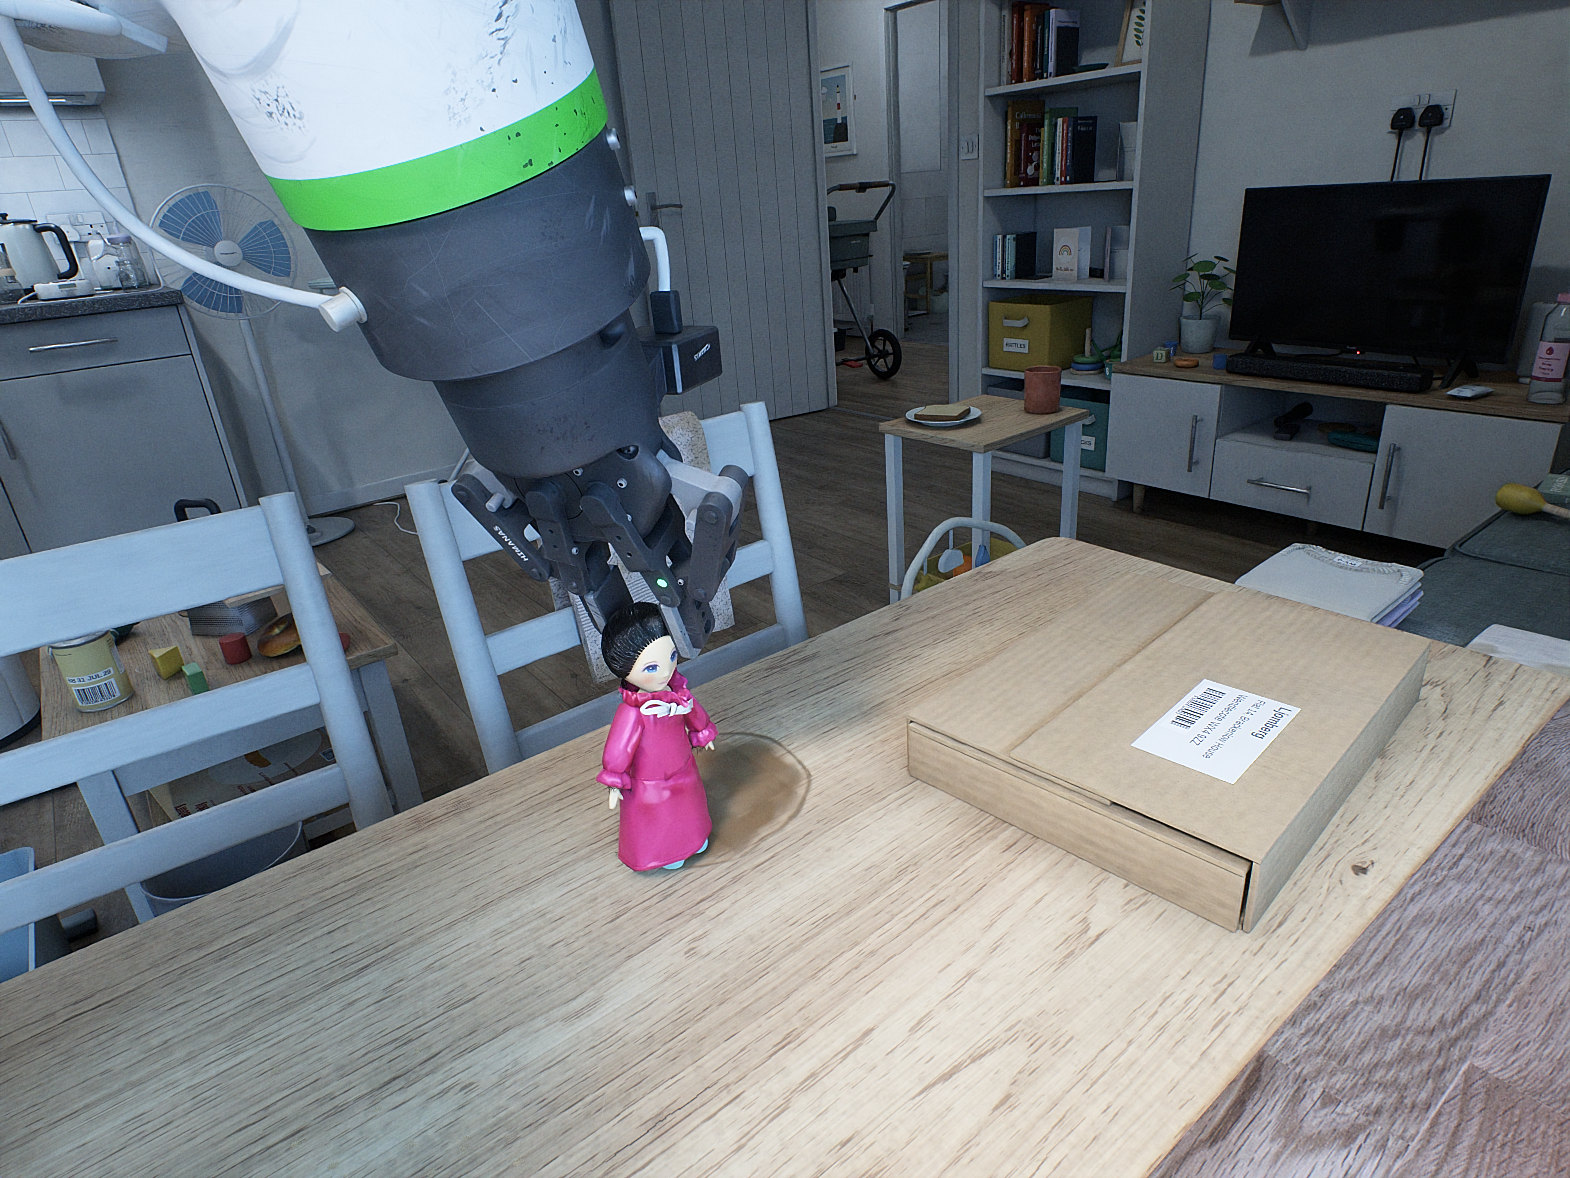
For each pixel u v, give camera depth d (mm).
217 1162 331
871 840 467
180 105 3020
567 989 392
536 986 395
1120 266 3020
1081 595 716
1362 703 477
